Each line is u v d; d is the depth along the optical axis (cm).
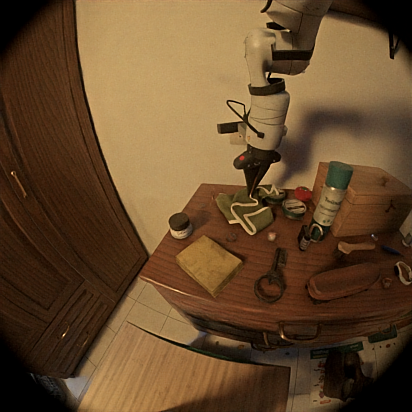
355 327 19.6
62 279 49.8
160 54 38.1
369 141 30.9
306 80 30.7
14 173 28.9
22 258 32.0
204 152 55.6
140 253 112.6
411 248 16.4
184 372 17.2
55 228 49.5
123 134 62.3
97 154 70.4
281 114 20.5
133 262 104.5
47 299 39.0
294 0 5.2
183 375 16.6
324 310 16.4
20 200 34.0
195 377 16.3
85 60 43.3
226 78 38.4
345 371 28.6
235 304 21.4
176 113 50.0
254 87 18.7
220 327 42.0
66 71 39.7
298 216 35.5
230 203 40.7
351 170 18.7
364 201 22.0
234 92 40.3
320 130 37.1
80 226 63.3
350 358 32.1
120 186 84.3
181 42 34.3
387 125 24.8
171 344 22.3
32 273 35.2
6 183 26.9
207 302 23.0
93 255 70.5
